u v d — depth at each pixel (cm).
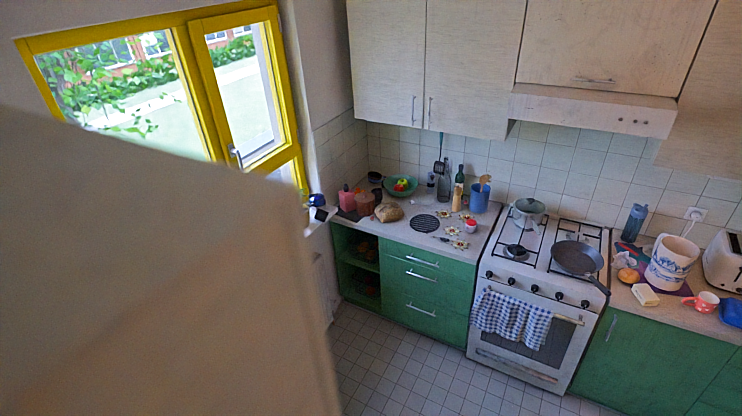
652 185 193.1
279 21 176.9
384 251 232.7
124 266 17.9
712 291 172.8
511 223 224.0
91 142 31.0
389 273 241.2
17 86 95.4
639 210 196.6
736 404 169.5
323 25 197.0
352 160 256.0
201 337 19.7
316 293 29.6
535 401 223.4
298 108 205.2
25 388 12.9
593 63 152.3
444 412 220.7
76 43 111.7
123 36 122.7
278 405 28.2
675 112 135.3
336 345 262.5
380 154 268.8
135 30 125.4
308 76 196.0
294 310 27.1
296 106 205.1
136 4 115.6
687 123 147.1
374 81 205.5
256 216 21.2
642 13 137.0
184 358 19.0
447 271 215.3
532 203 212.4
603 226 212.7
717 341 158.9
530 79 166.9
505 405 222.3
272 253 23.3
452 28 171.9
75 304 16.0
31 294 16.6
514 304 191.9
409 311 251.2
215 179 24.6
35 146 30.9
